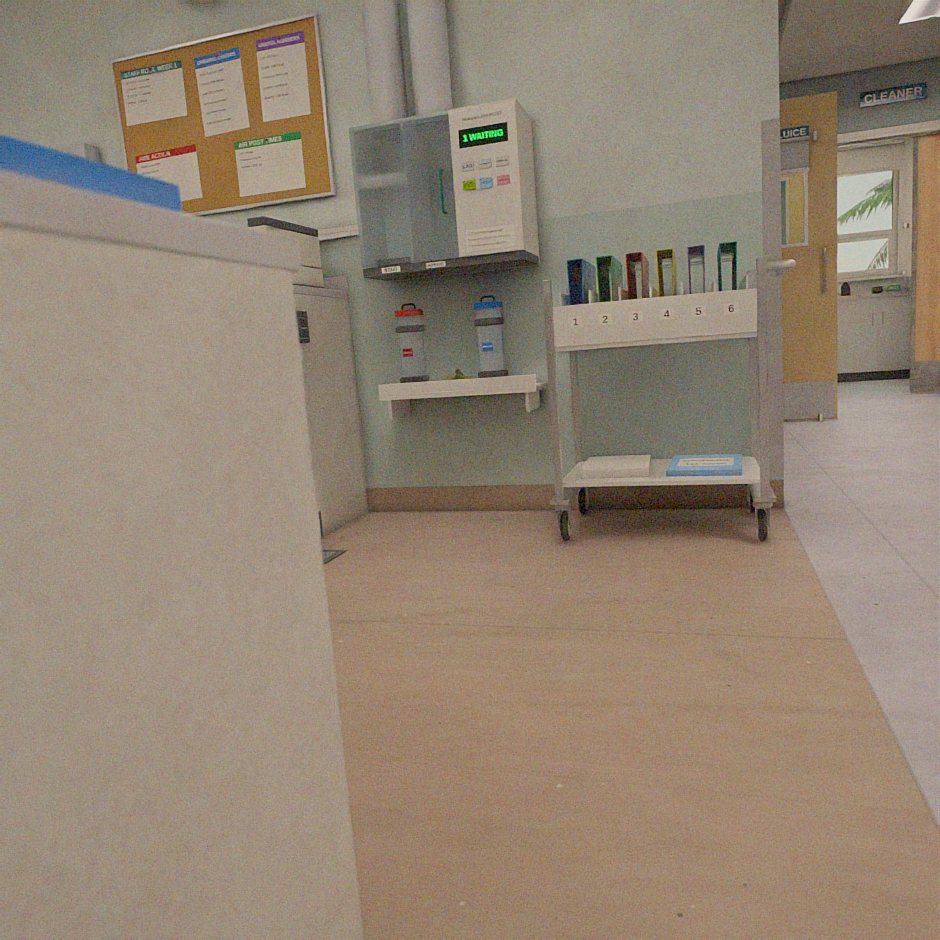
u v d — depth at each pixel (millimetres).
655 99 2552
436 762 1167
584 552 2275
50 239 432
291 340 684
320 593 723
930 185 5967
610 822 989
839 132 6026
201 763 548
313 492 715
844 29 5072
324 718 724
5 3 3238
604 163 2635
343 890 751
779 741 1152
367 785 1118
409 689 1430
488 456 2941
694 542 2292
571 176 2674
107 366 471
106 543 466
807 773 1064
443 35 2578
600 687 1378
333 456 2837
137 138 3144
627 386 2740
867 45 5399
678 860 907
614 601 1827
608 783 1076
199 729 546
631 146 2599
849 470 3226
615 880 882
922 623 1554
